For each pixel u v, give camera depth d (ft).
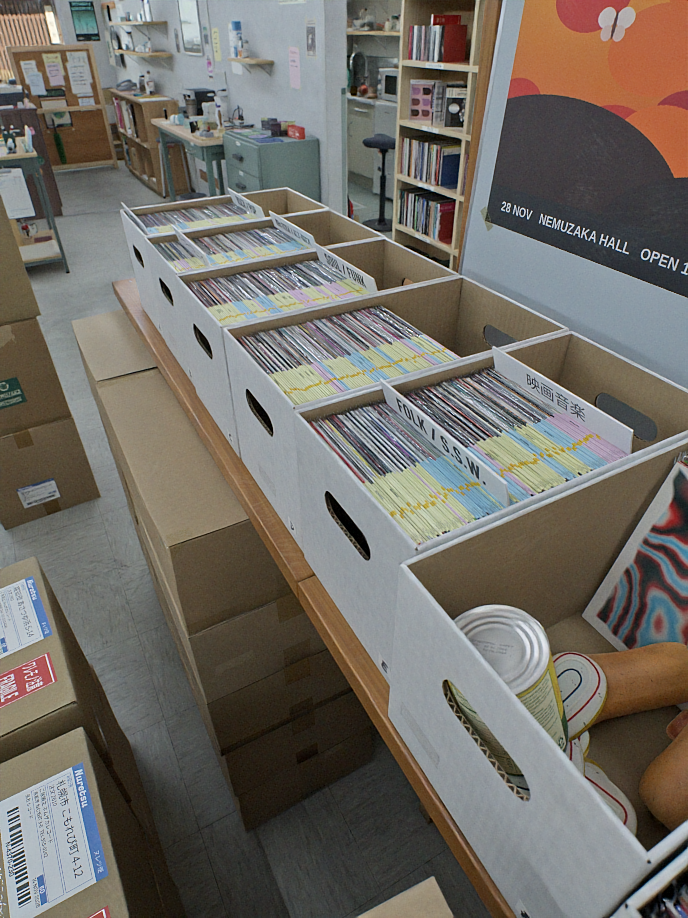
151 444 3.020
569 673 1.512
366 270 3.210
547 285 2.691
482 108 2.971
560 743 1.336
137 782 4.247
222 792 4.519
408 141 7.913
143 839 3.258
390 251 3.143
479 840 1.344
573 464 1.626
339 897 3.964
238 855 4.172
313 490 1.834
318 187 11.750
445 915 0.994
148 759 4.725
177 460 2.907
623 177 2.231
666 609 1.671
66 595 6.085
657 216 2.151
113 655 5.506
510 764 1.328
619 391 2.088
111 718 4.110
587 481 1.528
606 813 0.875
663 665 1.526
